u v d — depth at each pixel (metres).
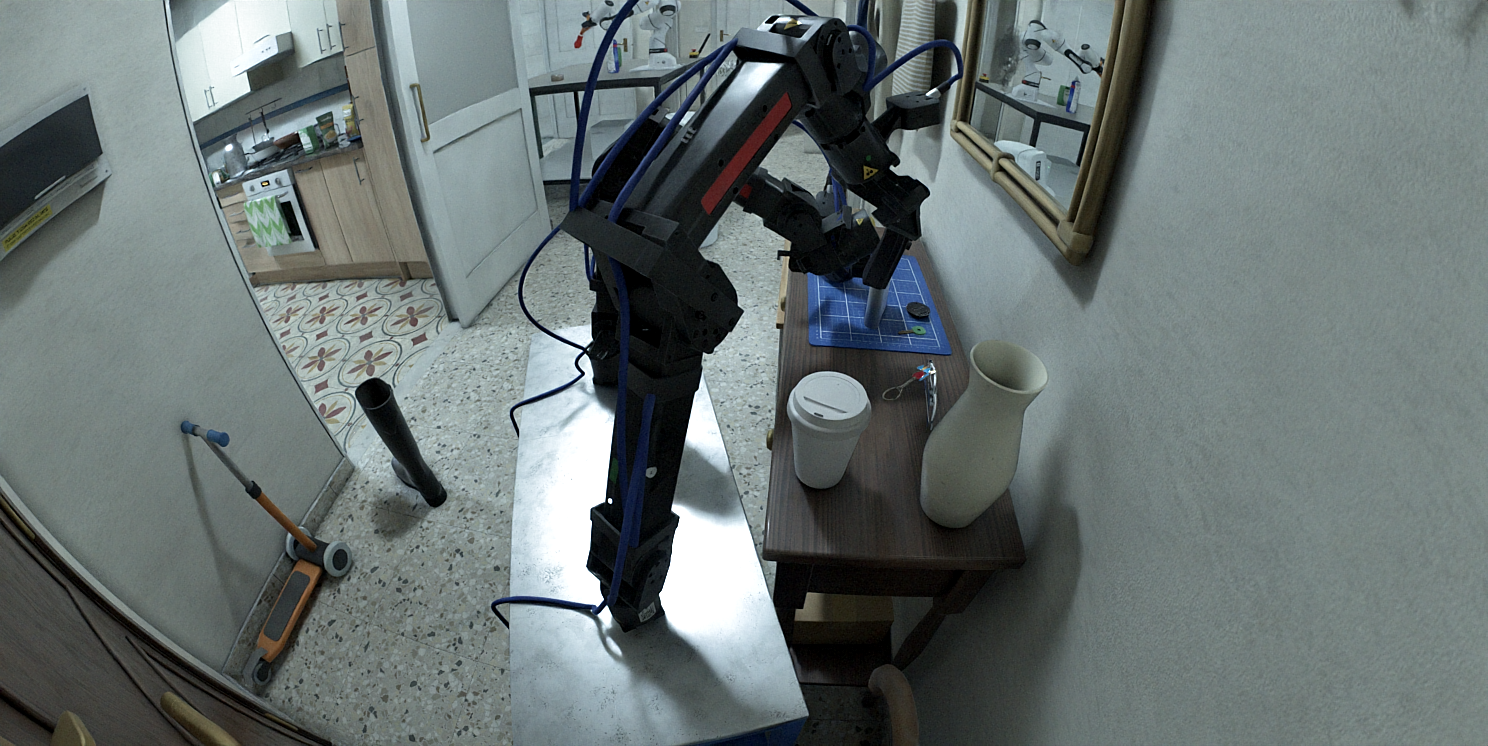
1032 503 0.557
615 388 0.845
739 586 0.581
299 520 1.273
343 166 2.140
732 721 0.457
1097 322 0.443
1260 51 0.180
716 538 0.632
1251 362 0.235
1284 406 0.203
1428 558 0.082
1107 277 0.423
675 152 0.341
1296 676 0.149
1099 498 0.416
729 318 0.393
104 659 0.171
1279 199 0.198
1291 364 0.198
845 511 0.578
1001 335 0.698
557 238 3.002
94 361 0.518
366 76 1.795
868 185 0.507
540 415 0.792
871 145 0.466
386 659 1.064
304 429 1.314
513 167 2.468
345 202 2.292
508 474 1.601
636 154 0.586
